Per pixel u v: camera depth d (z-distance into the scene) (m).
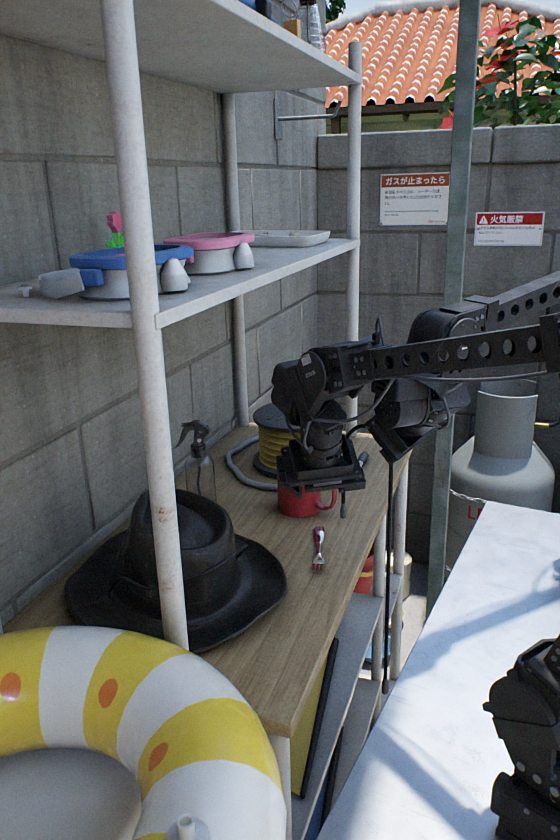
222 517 0.982
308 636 0.907
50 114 0.954
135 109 0.600
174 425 1.396
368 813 0.738
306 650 0.880
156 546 0.749
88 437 1.109
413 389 0.845
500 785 0.696
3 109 0.868
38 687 0.705
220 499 1.308
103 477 1.161
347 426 1.609
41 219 0.955
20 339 0.936
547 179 1.978
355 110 1.373
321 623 0.933
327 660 1.208
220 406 1.610
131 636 0.750
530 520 1.358
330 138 2.120
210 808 0.537
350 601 1.404
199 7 0.741
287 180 1.925
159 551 0.748
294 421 0.930
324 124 2.218
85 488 1.121
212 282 0.866
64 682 0.706
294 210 2.007
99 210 1.083
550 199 1.992
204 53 1.002
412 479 2.427
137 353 0.675
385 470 1.420
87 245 1.061
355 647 1.265
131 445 1.240
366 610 1.373
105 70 1.068
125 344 1.193
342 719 1.099
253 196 1.693
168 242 0.928
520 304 0.910
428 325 0.865
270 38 0.909
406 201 2.119
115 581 0.933
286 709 0.783
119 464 1.206
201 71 1.161
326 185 2.186
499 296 0.922
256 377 1.824
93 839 0.655
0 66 0.857
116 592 0.969
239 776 0.572
